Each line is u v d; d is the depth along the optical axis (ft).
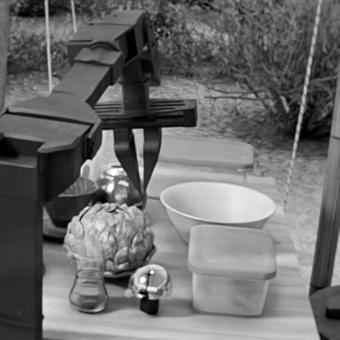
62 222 5.027
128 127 4.049
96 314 4.291
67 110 3.196
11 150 2.991
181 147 5.843
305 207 13.568
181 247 5.104
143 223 4.589
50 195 3.006
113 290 4.541
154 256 4.962
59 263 4.777
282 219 5.620
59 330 4.137
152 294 4.237
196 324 4.281
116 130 4.046
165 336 4.152
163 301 4.475
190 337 4.160
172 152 5.732
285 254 5.126
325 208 6.521
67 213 4.981
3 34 10.460
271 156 15.739
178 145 5.877
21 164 2.922
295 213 13.306
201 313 4.389
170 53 20.902
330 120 15.566
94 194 5.022
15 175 2.933
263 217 5.249
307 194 14.103
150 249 4.619
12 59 18.457
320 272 6.643
